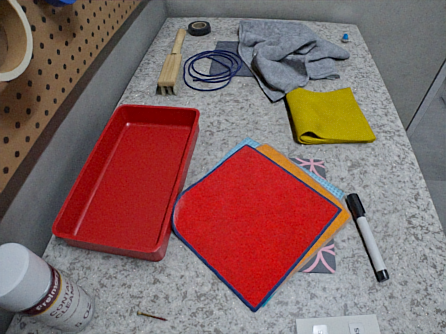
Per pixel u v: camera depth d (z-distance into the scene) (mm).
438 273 355
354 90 613
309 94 571
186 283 366
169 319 337
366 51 722
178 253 393
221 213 418
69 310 292
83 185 435
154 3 771
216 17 889
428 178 1537
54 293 264
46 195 403
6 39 285
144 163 496
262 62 608
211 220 412
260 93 612
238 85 632
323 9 826
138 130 549
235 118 564
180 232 405
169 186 464
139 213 433
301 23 767
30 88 328
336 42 753
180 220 412
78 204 425
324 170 471
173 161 497
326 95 589
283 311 339
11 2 253
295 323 329
